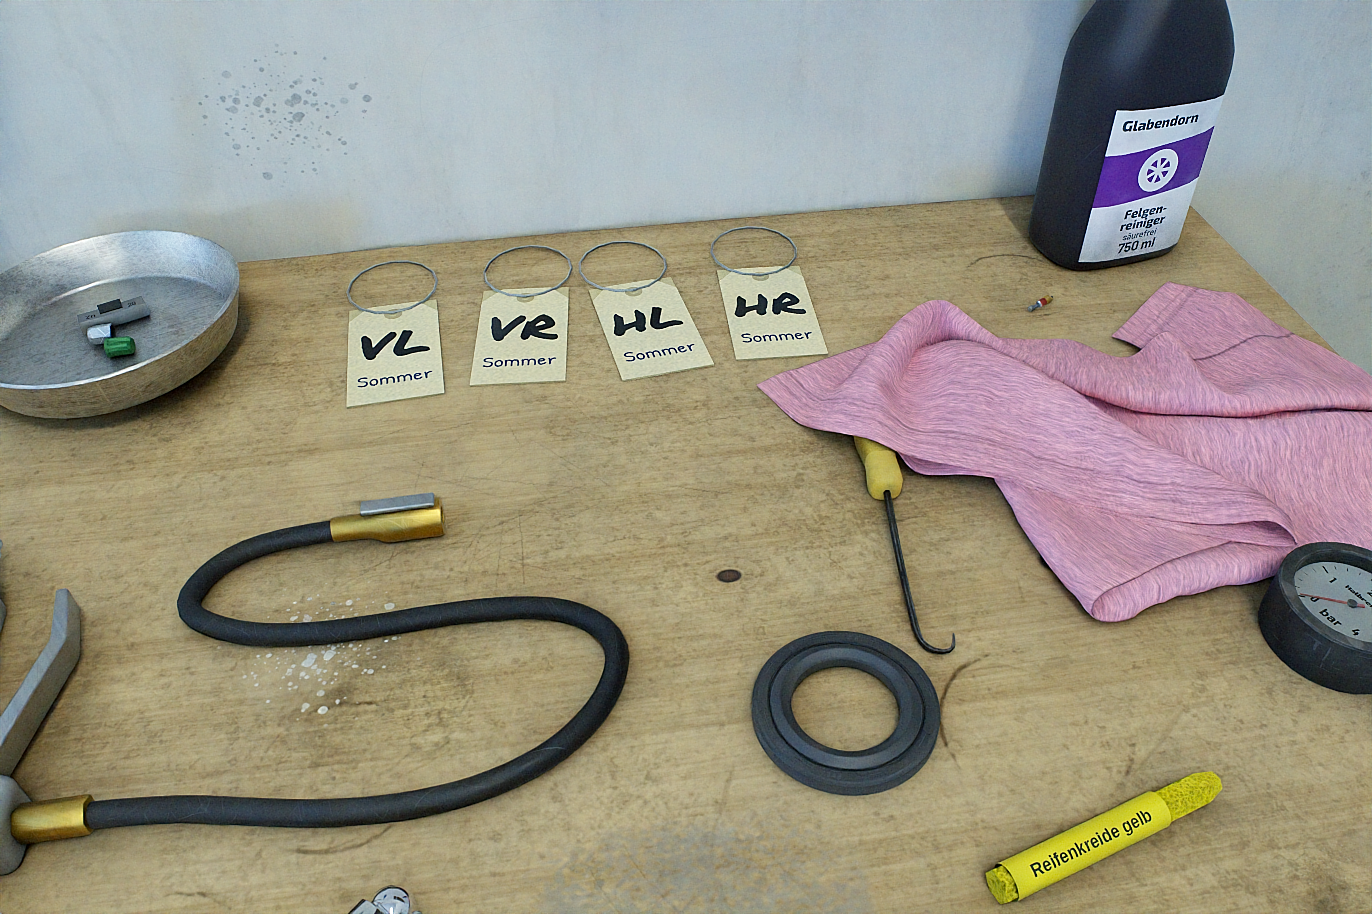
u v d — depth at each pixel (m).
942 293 0.627
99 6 0.556
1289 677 0.421
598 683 0.414
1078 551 0.457
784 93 0.650
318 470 0.517
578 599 0.455
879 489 0.492
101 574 0.467
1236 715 0.408
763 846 0.371
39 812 0.360
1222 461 0.502
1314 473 0.495
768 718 0.402
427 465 0.519
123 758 0.397
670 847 0.371
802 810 0.381
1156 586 0.443
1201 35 0.555
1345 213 0.773
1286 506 0.486
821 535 0.482
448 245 0.671
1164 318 0.603
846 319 0.608
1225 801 0.381
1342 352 0.868
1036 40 0.650
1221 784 0.377
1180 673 0.423
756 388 0.561
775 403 0.552
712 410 0.548
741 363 0.577
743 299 0.621
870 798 0.384
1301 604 0.415
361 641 0.439
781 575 0.464
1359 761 0.392
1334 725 0.404
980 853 0.368
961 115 0.677
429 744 0.402
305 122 0.616
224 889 0.359
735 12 0.612
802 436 0.532
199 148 0.616
